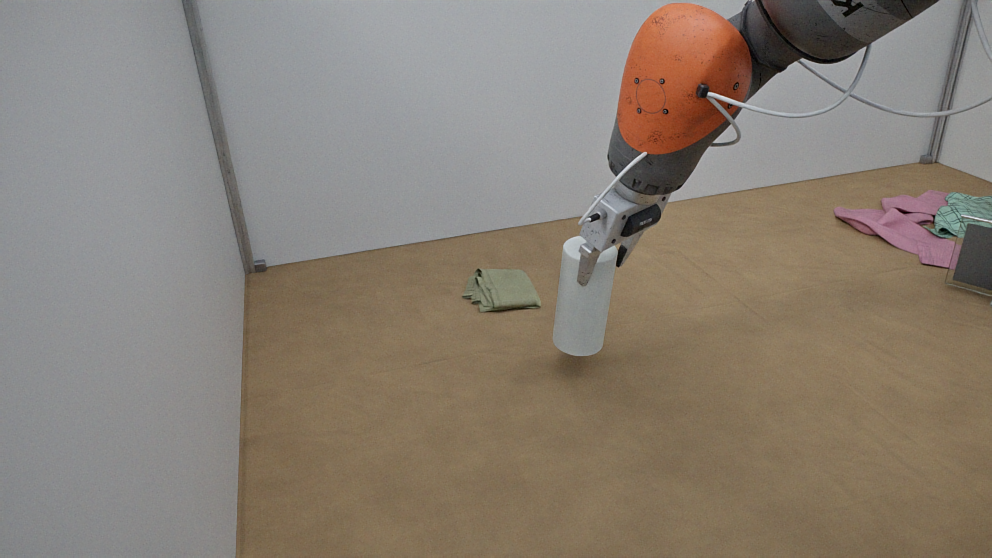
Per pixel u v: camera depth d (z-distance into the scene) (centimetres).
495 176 146.5
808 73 156.3
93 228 48.3
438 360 109.9
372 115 134.4
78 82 50.8
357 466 90.1
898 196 153.9
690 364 105.9
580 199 154.2
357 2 125.3
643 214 88.1
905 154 173.5
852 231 143.1
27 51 41.7
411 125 137.2
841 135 165.8
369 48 129.1
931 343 107.8
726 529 78.5
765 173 164.6
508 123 142.4
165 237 71.1
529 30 135.6
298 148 133.2
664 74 72.9
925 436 90.0
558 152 148.0
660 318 117.6
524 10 133.8
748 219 150.6
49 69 45.1
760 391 99.5
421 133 138.4
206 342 83.7
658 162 79.6
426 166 141.5
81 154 48.6
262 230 138.0
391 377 106.6
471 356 110.5
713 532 78.3
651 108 75.6
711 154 158.4
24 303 35.2
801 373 102.7
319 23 125.0
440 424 96.5
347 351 113.3
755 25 77.8
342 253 144.5
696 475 85.9
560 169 149.8
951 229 140.0
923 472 84.7
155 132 75.4
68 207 44.1
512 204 150.3
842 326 113.0
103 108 56.3
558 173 150.1
